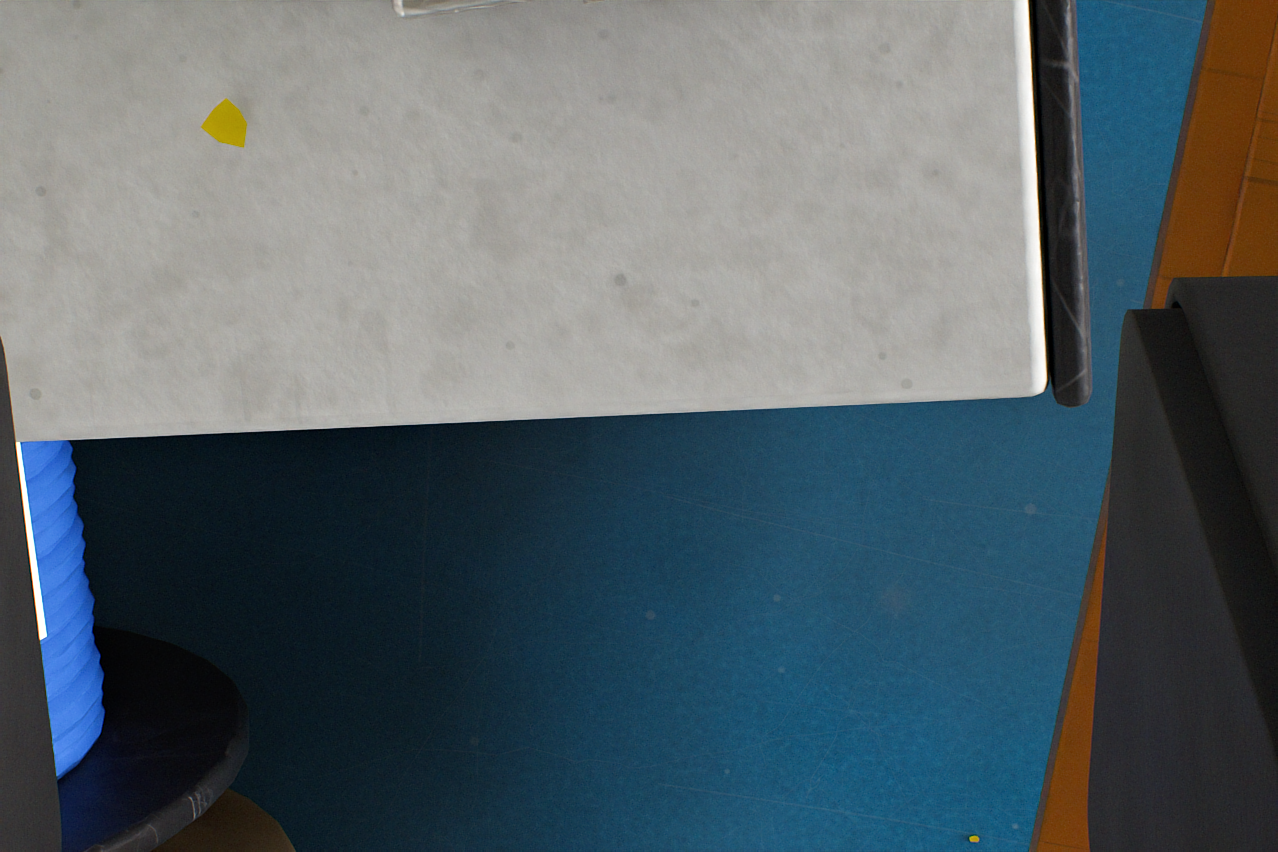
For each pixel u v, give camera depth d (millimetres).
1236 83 928
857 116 243
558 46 244
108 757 984
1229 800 119
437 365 252
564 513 1209
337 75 246
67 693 971
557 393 251
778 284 247
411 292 251
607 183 246
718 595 1210
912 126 242
